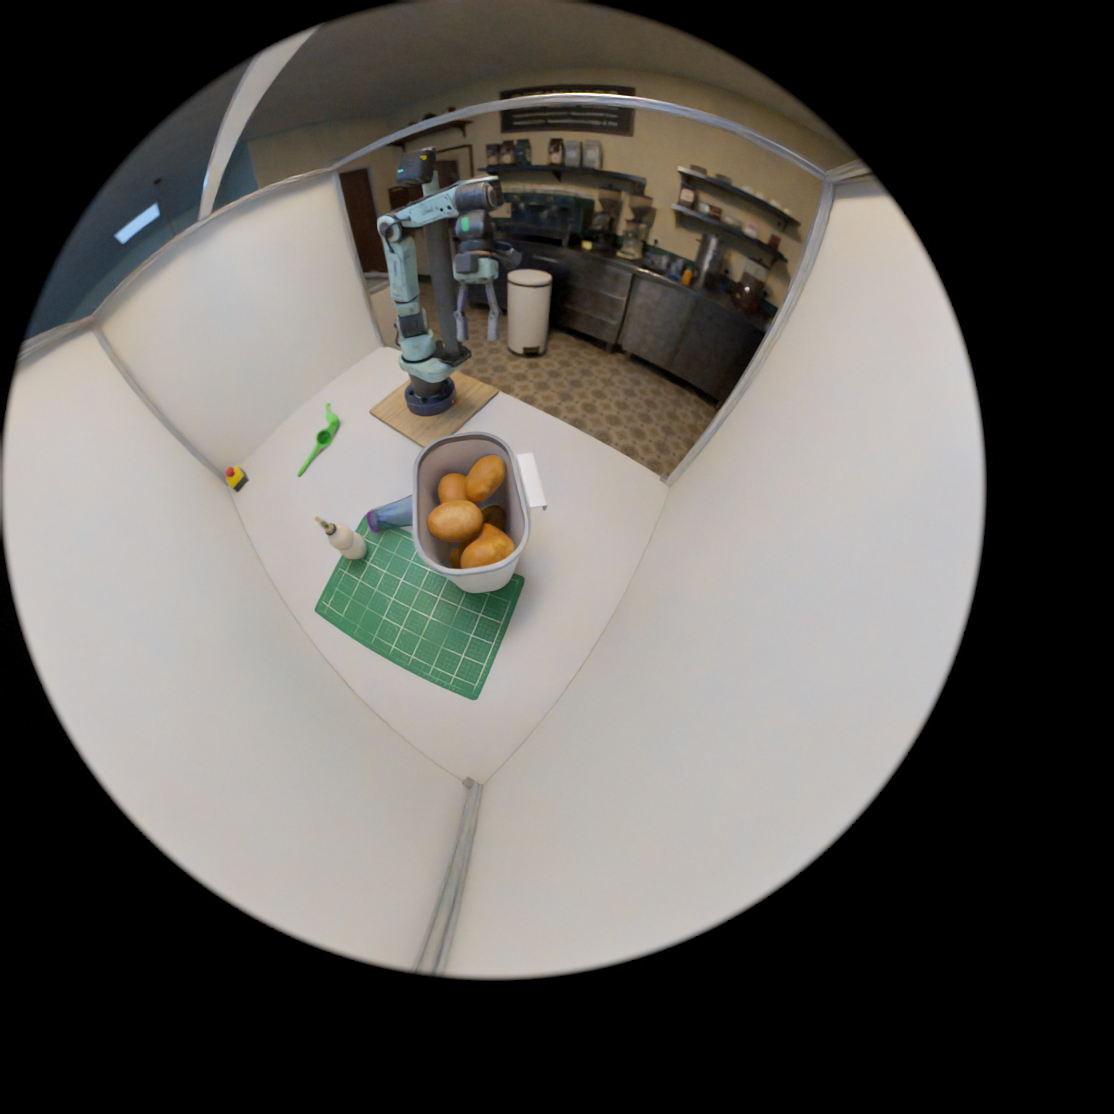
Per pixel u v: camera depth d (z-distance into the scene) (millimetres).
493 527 505
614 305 1823
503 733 430
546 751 308
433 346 705
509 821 185
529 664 508
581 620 551
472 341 2413
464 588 518
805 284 161
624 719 221
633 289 1671
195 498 472
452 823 218
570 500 704
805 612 93
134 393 311
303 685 350
